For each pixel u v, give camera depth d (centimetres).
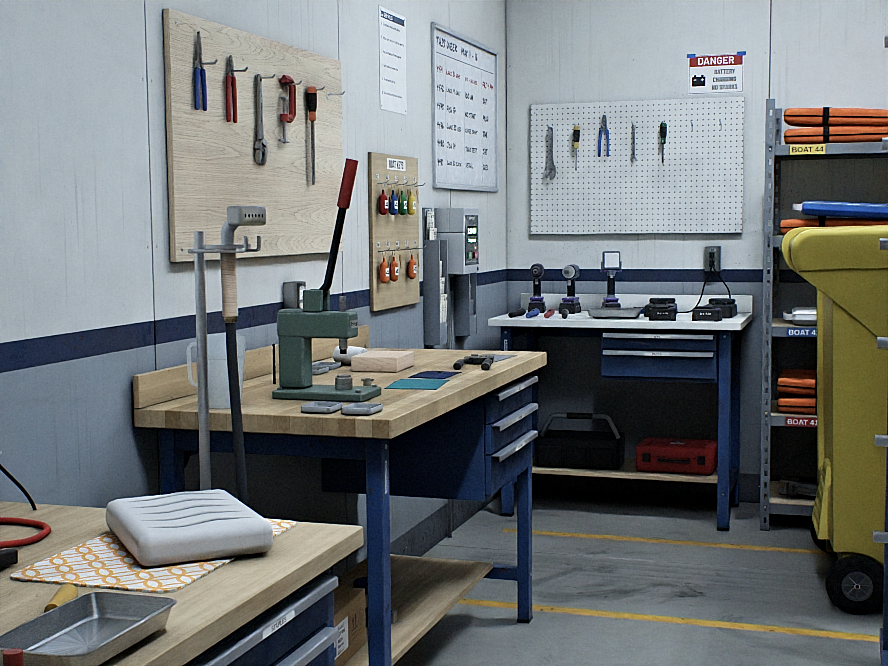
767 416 542.4
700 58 588.5
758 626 418.4
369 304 449.7
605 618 428.0
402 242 476.5
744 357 594.2
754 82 582.1
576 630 415.8
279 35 375.8
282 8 377.4
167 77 313.1
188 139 321.4
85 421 284.5
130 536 201.5
